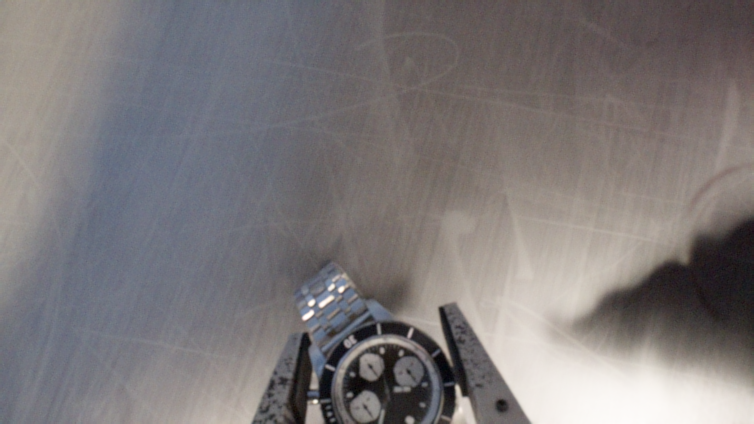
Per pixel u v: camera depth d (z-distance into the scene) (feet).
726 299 0.570
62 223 0.603
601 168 0.599
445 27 0.636
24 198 0.609
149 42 0.641
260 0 0.648
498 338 0.568
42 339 0.579
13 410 0.566
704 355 0.560
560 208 0.592
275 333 0.574
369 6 0.643
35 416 0.564
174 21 0.646
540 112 0.613
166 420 0.561
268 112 0.621
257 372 0.567
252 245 0.593
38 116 0.627
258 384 0.565
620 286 0.575
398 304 0.577
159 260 0.592
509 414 0.325
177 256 0.592
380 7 0.642
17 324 0.583
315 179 0.605
